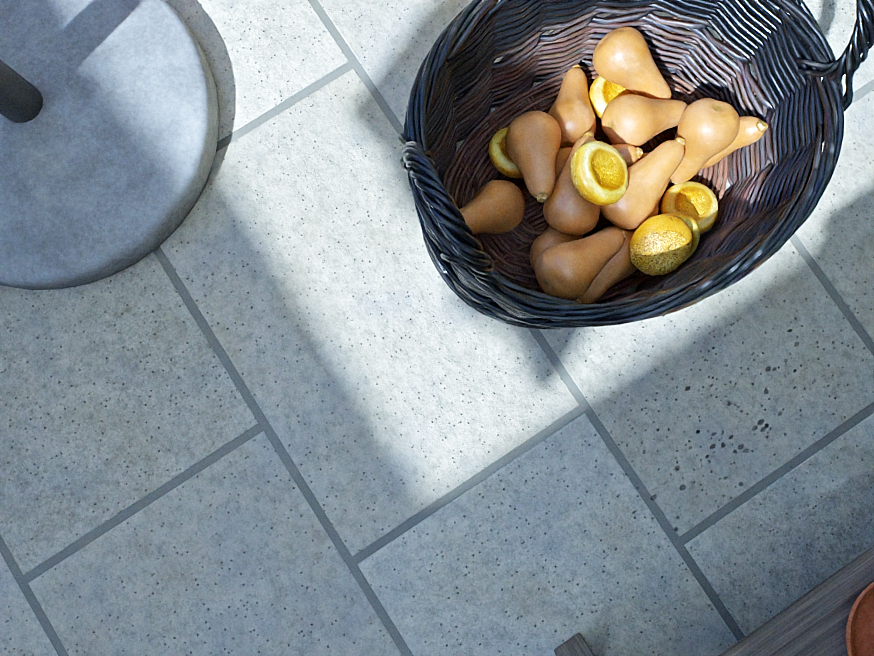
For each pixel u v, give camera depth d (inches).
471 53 30.52
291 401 35.62
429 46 37.87
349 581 34.62
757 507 35.13
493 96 36.27
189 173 34.98
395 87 37.59
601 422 35.62
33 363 35.79
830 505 35.15
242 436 35.46
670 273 33.87
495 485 35.18
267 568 34.67
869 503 35.17
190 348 35.92
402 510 35.02
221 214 36.74
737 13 31.13
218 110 37.06
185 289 36.31
